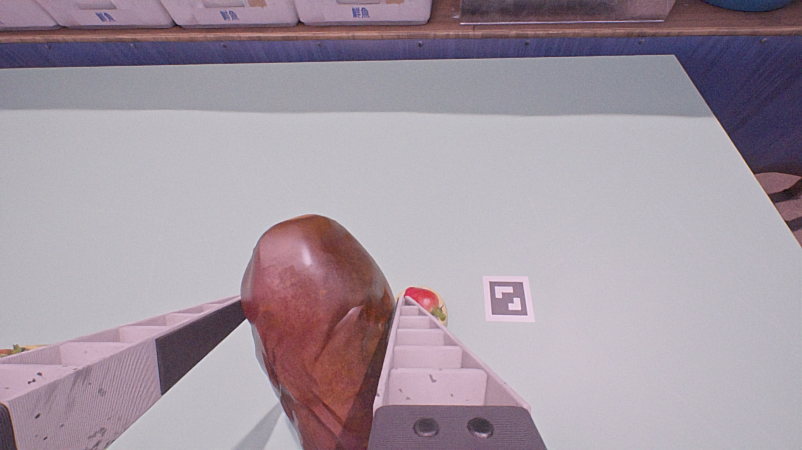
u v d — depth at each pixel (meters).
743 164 0.539
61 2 0.874
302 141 0.627
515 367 0.391
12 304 0.473
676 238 0.472
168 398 0.394
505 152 0.583
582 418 0.360
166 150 0.635
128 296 0.470
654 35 0.792
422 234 0.499
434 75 0.720
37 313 0.463
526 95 0.665
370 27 0.864
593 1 0.772
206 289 0.469
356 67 0.753
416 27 0.851
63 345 0.087
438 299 0.388
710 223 0.482
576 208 0.510
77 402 0.072
